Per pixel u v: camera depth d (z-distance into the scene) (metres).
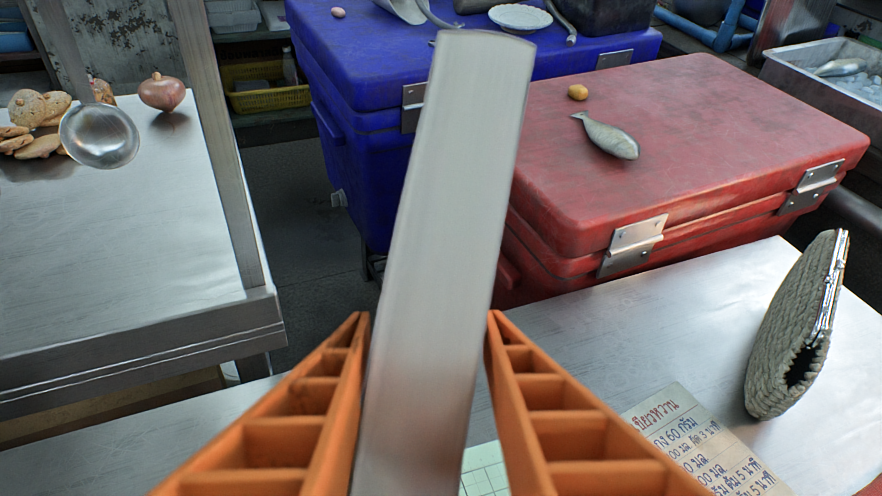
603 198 0.728
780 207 0.904
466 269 0.127
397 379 0.124
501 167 0.131
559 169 0.772
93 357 0.593
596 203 0.718
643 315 0.715
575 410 0.104
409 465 0.121
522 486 0.089
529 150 0.804
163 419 0.566
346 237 2.006
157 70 2.043
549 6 1.199
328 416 0.093
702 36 1.307
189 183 0.860
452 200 0.130
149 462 0.533
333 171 1.385
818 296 0.569
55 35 0.453
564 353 0.661
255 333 0.662
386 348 0.125
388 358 0.125
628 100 0.943
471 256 0.128
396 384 0.124
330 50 1.019
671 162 0.804
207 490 0.077
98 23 1.882
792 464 0.574
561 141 0.829
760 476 0.561
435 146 0.132
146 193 0.835
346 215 2.099
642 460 0.081
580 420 0.094
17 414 0.602
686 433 0.592
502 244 0.898
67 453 0.534
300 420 0.092
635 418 0.601
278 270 1.861
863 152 0.905
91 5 1.843
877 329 0.724
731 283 0.771
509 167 0.131
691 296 0.747
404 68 0.980
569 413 0.095
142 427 0.558
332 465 0.087
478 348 0.124
